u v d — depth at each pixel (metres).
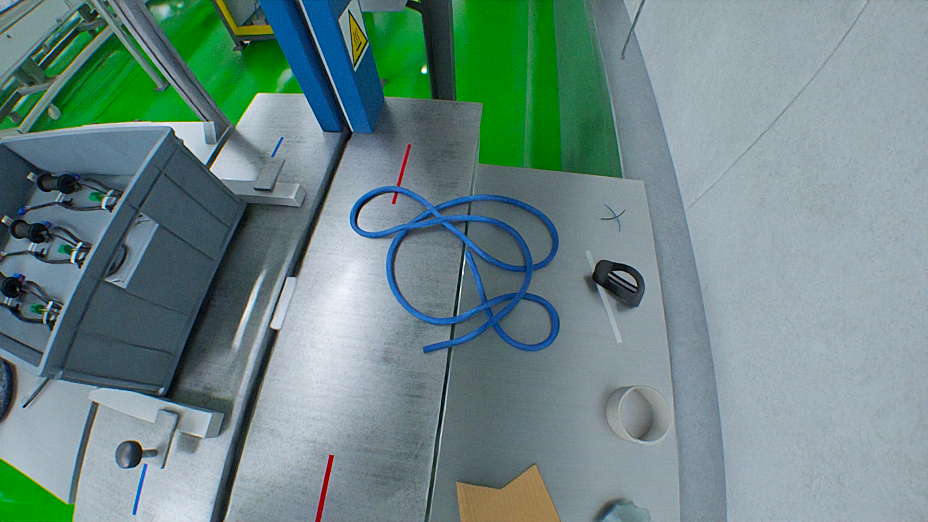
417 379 0.493
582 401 0.478
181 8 2.790
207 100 0.667
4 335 0.407
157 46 0.518
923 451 0.194
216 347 0.510
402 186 0.654
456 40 2.324
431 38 0.871
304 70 0.579
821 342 0.379
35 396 0.451
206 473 0.426
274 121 0.744
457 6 2.563
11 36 1.501
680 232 0.737
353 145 0.705
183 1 2.869
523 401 0.479
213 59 2.300
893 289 0.279
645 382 0.489
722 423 0.553
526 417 0.469
